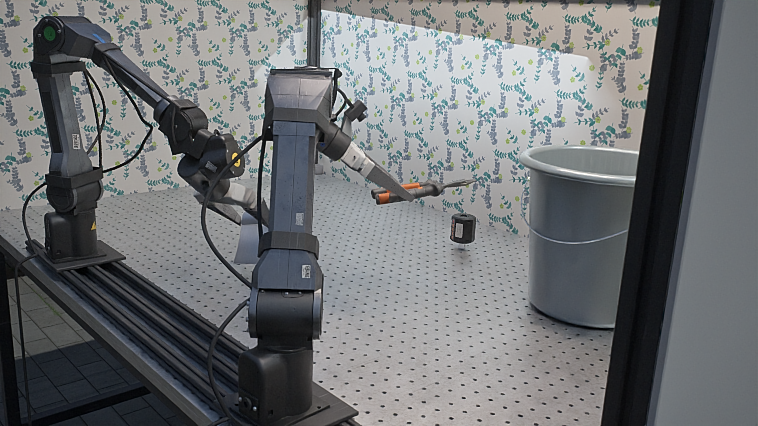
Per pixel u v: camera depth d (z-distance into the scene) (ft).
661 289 1.372
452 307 4.183
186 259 4.770
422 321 3.974
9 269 11.352
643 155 1.360
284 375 2.745
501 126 5.618
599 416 3.096
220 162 3.943
